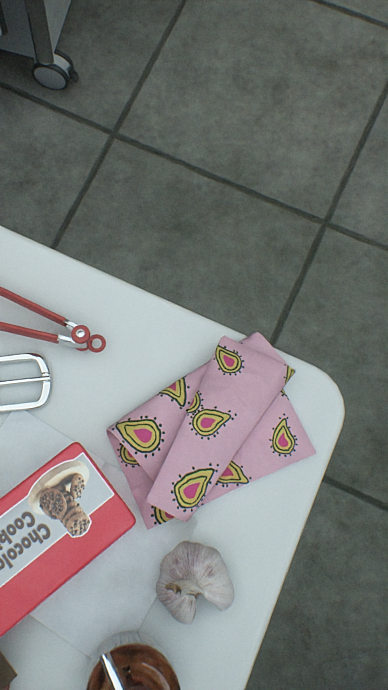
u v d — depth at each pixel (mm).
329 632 1281
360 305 1446
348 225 1494
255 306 1443
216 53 1603
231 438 625
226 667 598
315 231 1490
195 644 602
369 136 1551
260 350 659
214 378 638
